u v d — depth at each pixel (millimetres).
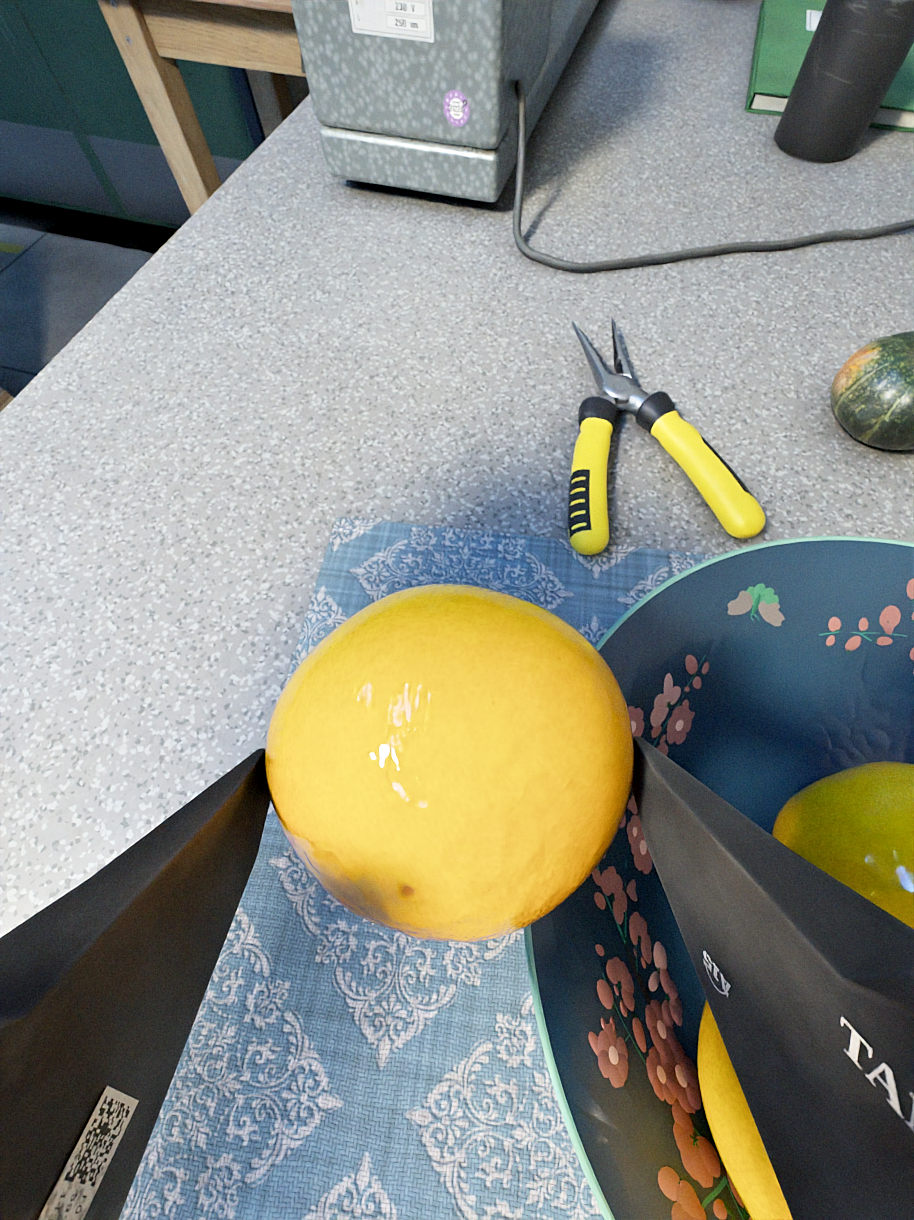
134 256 1954
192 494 314
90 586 285
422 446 332
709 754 216
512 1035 197
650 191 468
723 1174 138
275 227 441
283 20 923
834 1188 64
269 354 370
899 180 476
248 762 105
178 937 82
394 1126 185
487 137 396
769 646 209
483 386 356
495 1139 184
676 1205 125
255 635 272
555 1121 186
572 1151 183
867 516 308
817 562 199
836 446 332
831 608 205
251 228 440
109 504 310
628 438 335
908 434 303
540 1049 195
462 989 203
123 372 361
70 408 346
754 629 205
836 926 66
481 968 206
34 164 1955
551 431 338
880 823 157
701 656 201
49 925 68
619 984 154
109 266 1925
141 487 316
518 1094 189
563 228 442
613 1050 140
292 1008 200
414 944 210
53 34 1581
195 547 297
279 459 326
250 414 344
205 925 88
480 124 390
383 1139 184
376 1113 187
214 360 367
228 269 414
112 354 369
